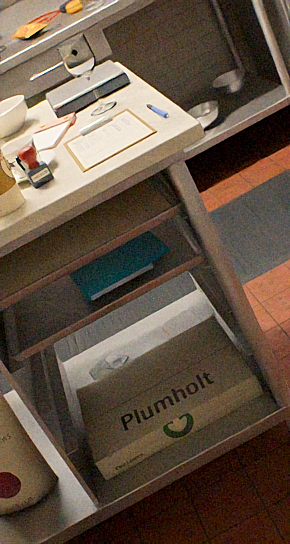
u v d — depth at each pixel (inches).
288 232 105.32
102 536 73.36
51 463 73.19
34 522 67.29
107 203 65.45
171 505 72.76
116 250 66.22
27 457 67.63
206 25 143.12
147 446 67.27
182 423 67.19
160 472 65.53
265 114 124.98
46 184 54.52
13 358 60.38
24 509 69.34
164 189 62.13
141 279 61.69
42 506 68.59
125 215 61.51
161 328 84.43
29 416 81.58
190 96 147.89
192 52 144.53
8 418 66.50
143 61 142.95
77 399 80.26
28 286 56.53
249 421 65.93
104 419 71.28
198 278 77.29
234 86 133.50
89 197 51.45
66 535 65.28
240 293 59.86
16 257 64.30
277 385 64.37
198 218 56.31
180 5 140.48
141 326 86.78
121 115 60.06
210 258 58.22
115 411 71.56
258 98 130.17
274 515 66.42
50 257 61.17
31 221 51.13
